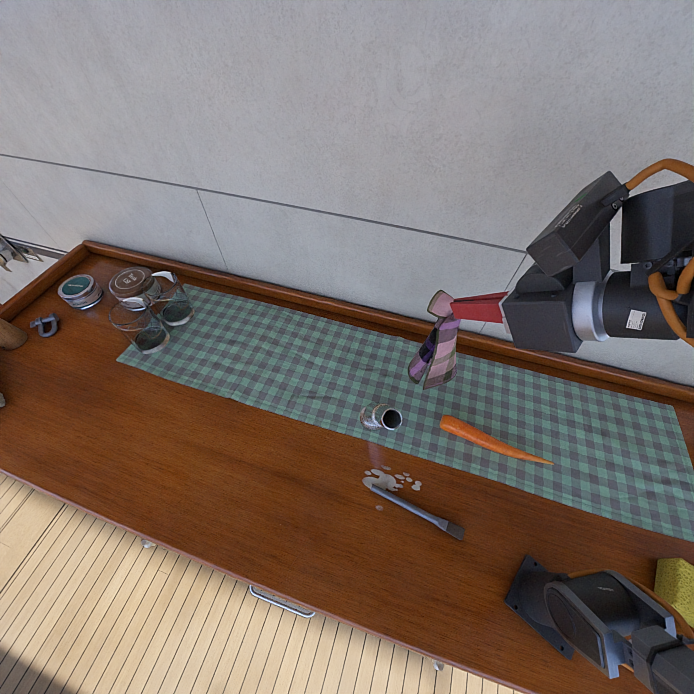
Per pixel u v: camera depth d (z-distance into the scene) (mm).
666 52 290
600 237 240
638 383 631
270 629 1079
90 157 620
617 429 596
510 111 367
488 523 501
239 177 554
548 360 660
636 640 275
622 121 341
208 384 641
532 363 684
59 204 781
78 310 755
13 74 520
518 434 588
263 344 700
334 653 1045
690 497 524
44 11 426
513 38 317
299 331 725
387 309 721
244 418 600
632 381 632
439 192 469
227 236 691
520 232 479
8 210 875
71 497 512
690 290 206
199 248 753
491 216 474
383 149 445
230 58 410
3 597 1105
